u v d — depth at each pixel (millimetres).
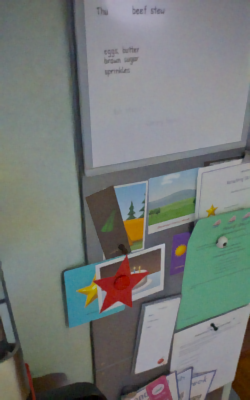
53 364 653
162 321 707
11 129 437
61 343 639
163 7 429
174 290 694
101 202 527
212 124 540
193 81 493
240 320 853
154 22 432
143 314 677
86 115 443
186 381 855
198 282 714
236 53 503
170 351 780
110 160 490
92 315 624
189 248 657
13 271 528
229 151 596
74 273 563
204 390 915
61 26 411
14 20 388
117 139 480
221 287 757
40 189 489
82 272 569
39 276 553
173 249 641
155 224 595
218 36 479
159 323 705
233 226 680
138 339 706
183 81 486
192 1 442
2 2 376
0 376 281
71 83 445
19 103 428
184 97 498
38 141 459
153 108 484
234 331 863
